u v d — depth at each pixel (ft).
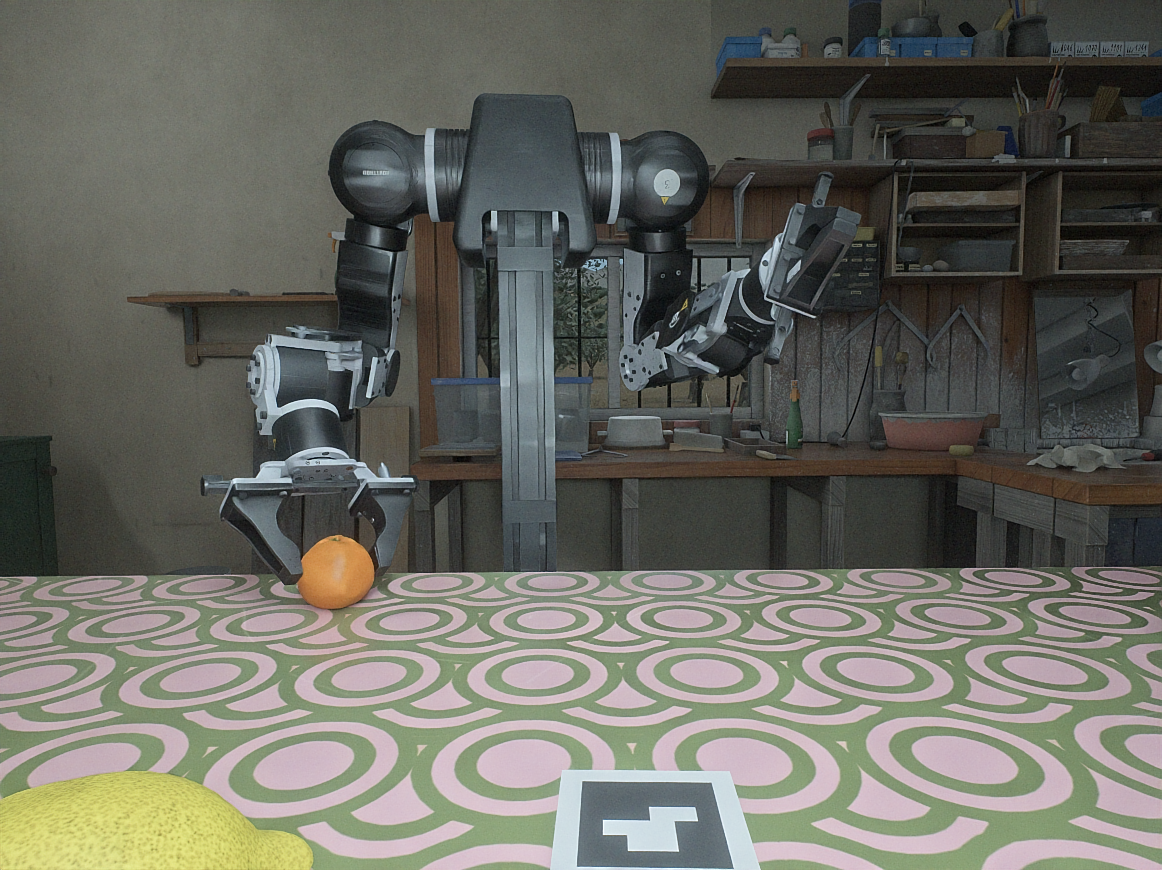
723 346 2.530
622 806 0.955
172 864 0.551
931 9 8.325
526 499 2.676
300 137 8.320
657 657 1.475
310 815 0.943
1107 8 8.357
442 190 2.524
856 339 8.572
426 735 1.156
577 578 2.079
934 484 8.554
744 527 8.769
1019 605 1.792
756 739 1.132
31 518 7.832
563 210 2.510
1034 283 8.524
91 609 1.831
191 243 8.394
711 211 8.426
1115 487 4.948
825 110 7.803
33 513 7.862
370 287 2.650
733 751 1.096
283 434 1.950
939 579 2.033
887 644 1.535
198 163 8.324
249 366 2.088
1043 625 1.644
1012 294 8.561
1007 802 0.957
